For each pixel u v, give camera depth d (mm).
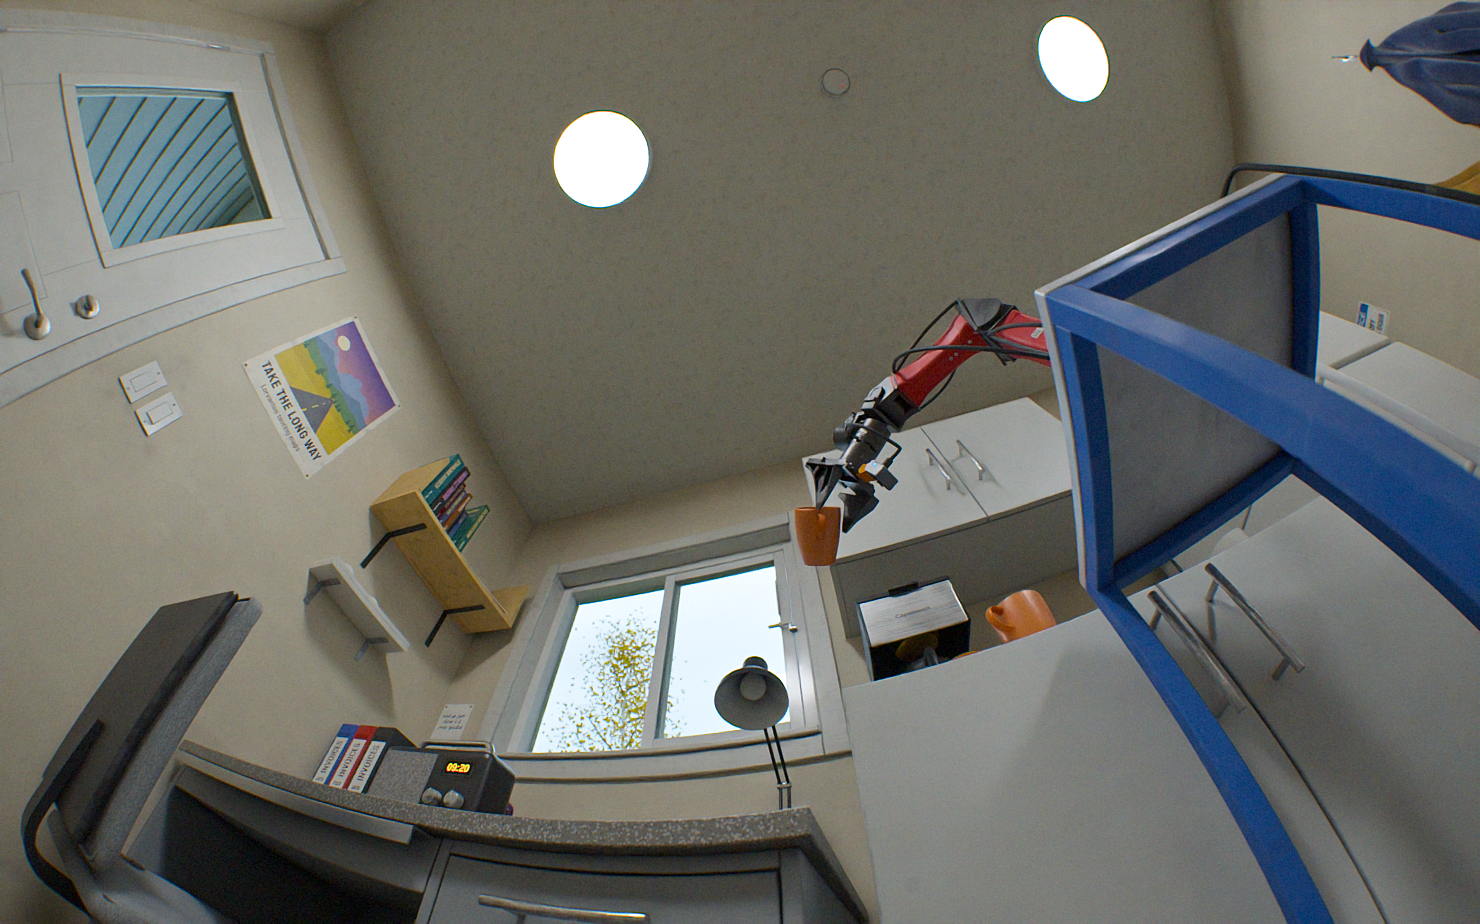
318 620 1029
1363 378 399
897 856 315
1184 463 366
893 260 1716
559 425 2071
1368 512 228
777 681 775
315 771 829
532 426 2075
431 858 355
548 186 1603
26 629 278
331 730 934
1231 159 1319
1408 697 139
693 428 2067
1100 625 427
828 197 1617
